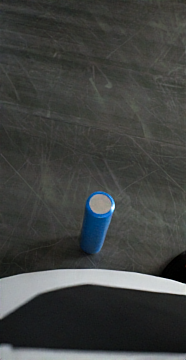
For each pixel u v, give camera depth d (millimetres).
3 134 223
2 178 213
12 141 221
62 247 201
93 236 179
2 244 199
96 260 199
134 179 218
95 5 560
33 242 201
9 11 545
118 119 489
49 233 203
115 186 215
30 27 536
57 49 524
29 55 518
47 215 207
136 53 531
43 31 535
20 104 488
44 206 208
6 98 490
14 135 223
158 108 500
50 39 530
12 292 63
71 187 213
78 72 512
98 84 507
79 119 486
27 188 211
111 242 203
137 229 207
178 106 503
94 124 484
